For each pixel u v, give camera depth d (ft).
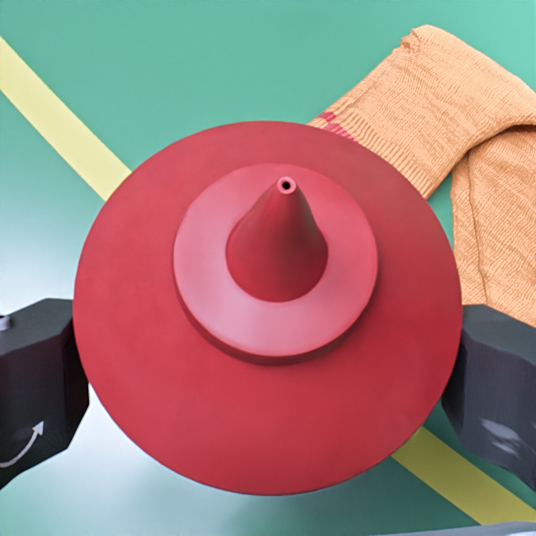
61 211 1.019
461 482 0.907
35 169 1.047
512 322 0.465
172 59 1.216
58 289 0.951
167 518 0.805
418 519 0.867
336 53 1.293
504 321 0.467
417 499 0.884
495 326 0.457
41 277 0.954
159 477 0.834
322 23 1.325
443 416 0.960
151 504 0.811
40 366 0.374
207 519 0.815
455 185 1.170
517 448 0.399
